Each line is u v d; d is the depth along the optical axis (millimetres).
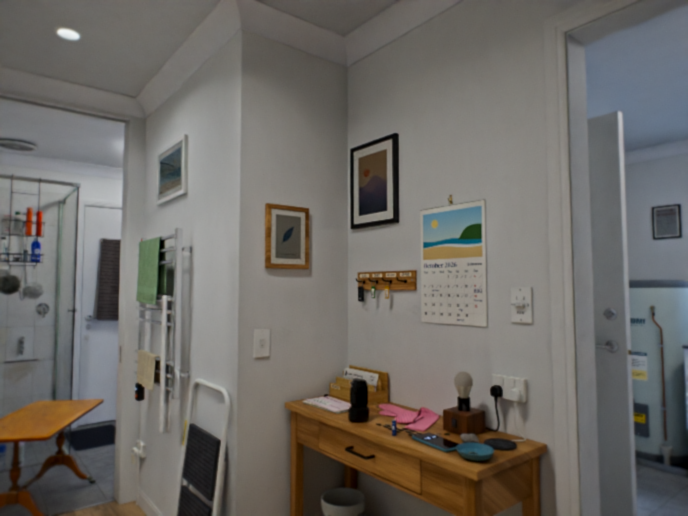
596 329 2112
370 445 1579
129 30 2131
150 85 2685
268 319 1965
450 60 1801
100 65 2467
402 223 1969
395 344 1974
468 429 1504
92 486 3047
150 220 2846
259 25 1987
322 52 2193
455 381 1571
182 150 2406
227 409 1874
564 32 1445
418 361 1871
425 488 1388
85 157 4212
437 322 1796
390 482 1504
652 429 3396
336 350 2176
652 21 2063
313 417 1804
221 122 2080
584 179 1467
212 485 1868
